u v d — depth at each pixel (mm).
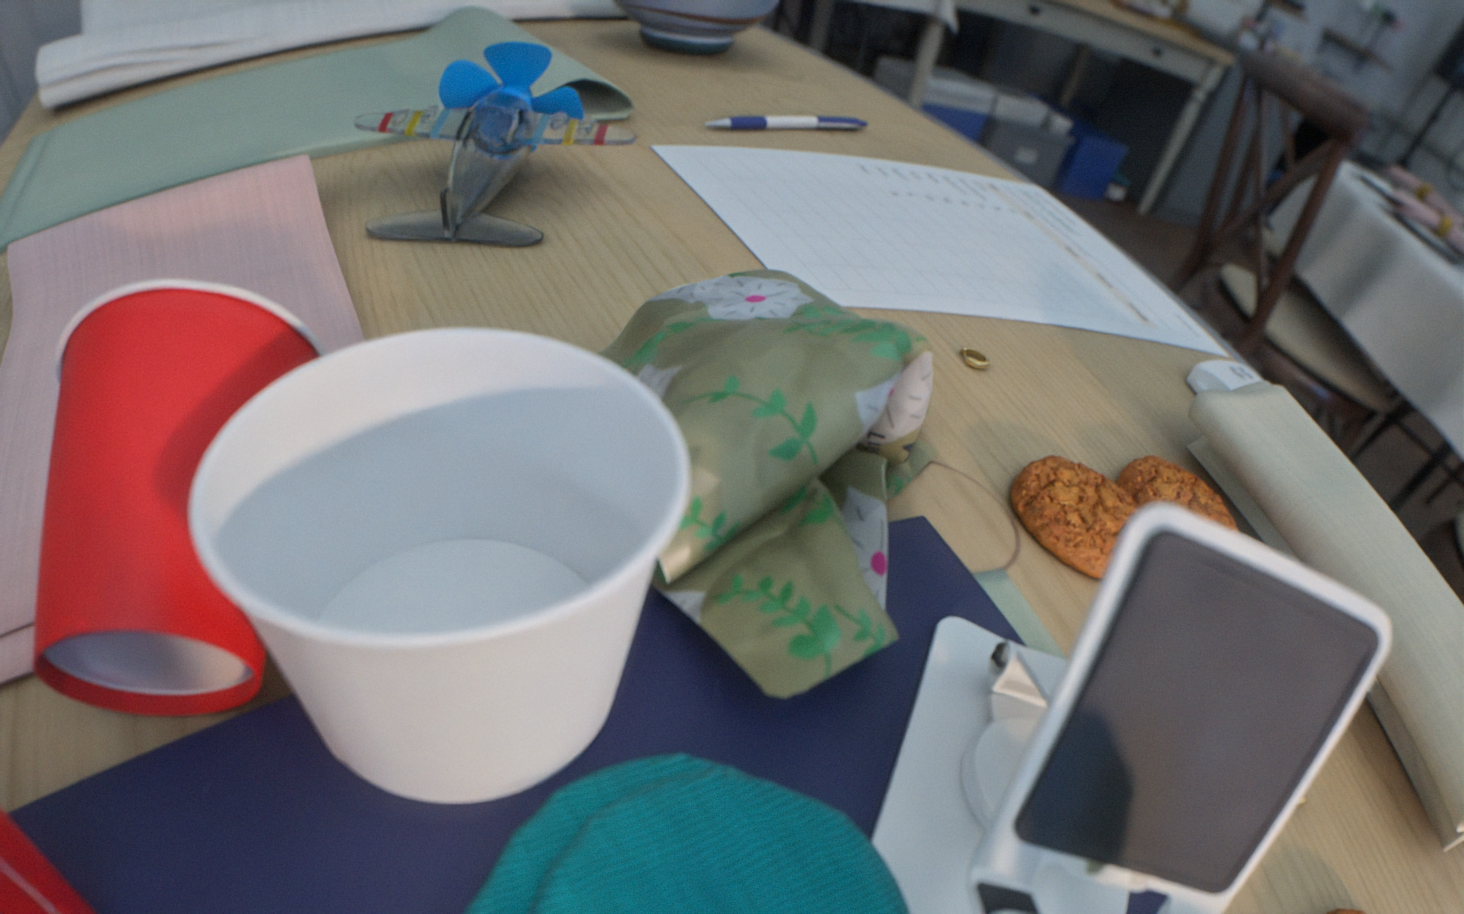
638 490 166
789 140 370
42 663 172
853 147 373
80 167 371
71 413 155
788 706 205
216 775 198
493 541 214
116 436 151
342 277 281
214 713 207
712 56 454
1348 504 199
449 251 298
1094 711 124
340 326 266
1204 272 1890
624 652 175
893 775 195
